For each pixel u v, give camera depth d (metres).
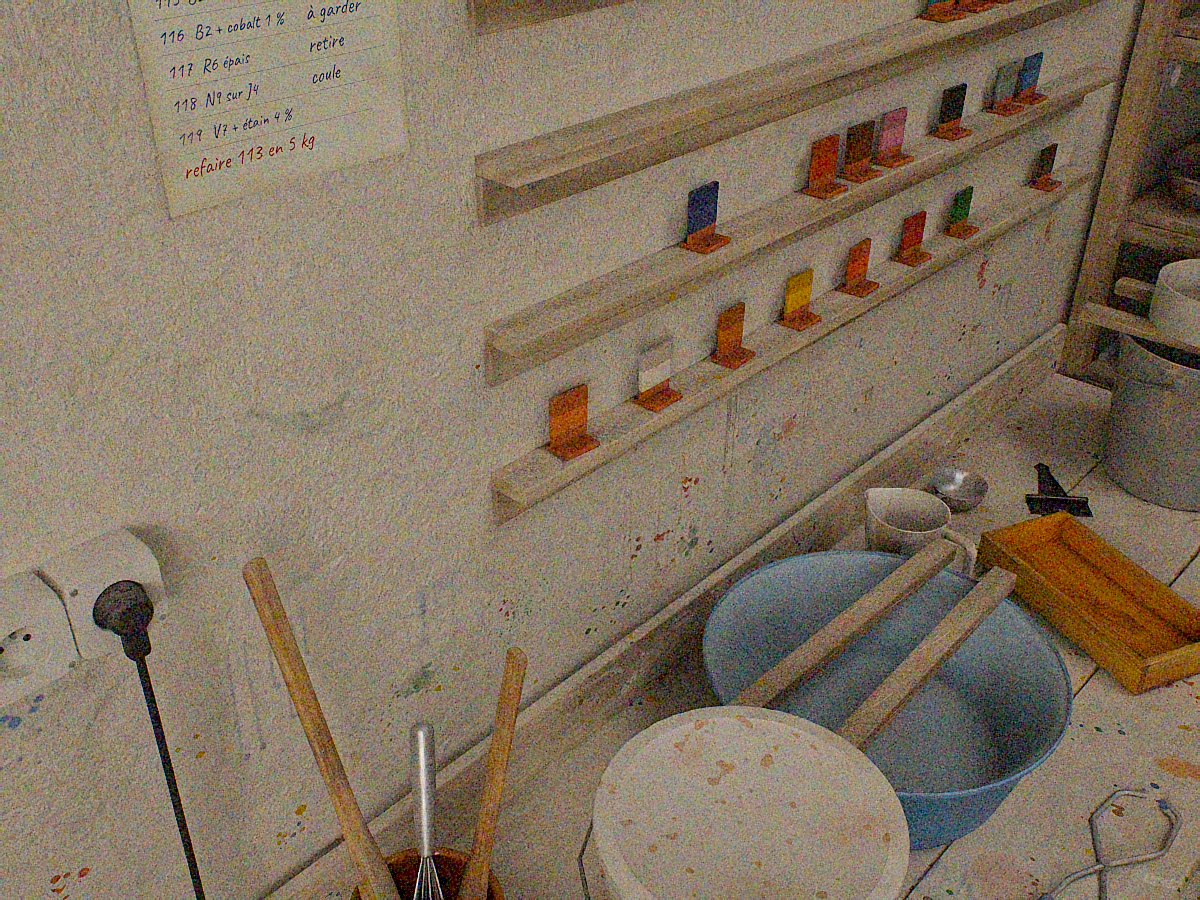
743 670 1.492
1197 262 1.862
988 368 2.075
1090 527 1.827
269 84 0.845
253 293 0.899
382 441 1.055
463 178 1.013
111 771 0.965
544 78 1.041
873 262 1.618
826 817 1.031
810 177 1.382
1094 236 2.147
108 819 0.982
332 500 1.036
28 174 0.746
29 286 0.771
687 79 1.185
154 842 1.028
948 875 1.281
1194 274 1.872
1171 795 1.378
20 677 0.826
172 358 0.868
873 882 0.974
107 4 0.744
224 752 1.051
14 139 0.732
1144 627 1.610
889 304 1.700
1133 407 1.843
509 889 1.264
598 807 1.036
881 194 1.548
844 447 1.762
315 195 0.908
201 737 1.024
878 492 1.665
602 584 1.408
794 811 1.037
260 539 0.992
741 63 1.241
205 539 0.950
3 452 0.799
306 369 0.963
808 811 1.037
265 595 0.935
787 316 1.454
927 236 1.710
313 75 0.868
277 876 1.165
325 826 1.191
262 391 0.938
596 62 1.081
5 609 0.805
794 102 1.324
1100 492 1.909
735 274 1.377
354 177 0.929
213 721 1.028
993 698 1.461
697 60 1.186
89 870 0.987
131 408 0.858
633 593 1.468
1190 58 1.972
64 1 0.725
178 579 0.945
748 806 1.041
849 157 1.425
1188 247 2.088
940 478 1.893
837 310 1.502
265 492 0.978
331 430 1.006
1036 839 1.323
